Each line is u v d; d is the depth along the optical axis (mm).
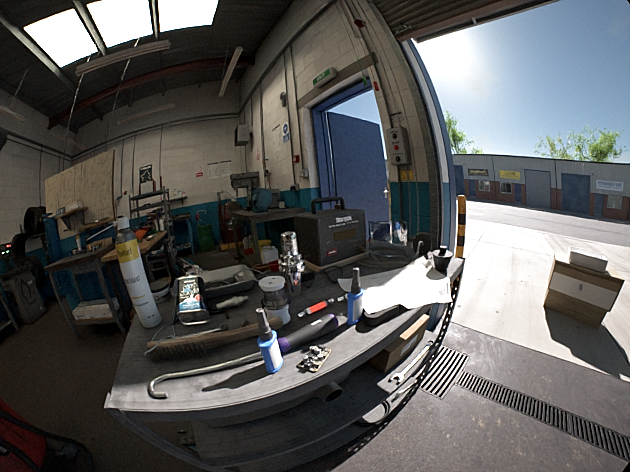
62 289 730
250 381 219
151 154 3669
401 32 626
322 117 2178
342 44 1216
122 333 1056
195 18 1231
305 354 282
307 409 416
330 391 397
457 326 1117
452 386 595
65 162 1623
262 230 4164
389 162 1301
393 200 1349
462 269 517
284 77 2304
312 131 2210
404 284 465
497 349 629
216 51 2629
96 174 1134
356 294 341
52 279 508
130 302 1492
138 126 3211
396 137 1107
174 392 160
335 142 2274
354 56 1182
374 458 331
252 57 3219
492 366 531
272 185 3281
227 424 297
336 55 1348
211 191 4731
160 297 431
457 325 1129
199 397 167
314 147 2252
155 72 2127
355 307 341
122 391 107
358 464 317
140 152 3461
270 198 2270
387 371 526
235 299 440
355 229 653
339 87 1578
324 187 2329
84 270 823
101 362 604
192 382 194
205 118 4253
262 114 3092
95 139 2369
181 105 3776
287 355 281
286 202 2917
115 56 599
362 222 665
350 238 647
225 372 232
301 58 1829
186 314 340
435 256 490
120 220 271
